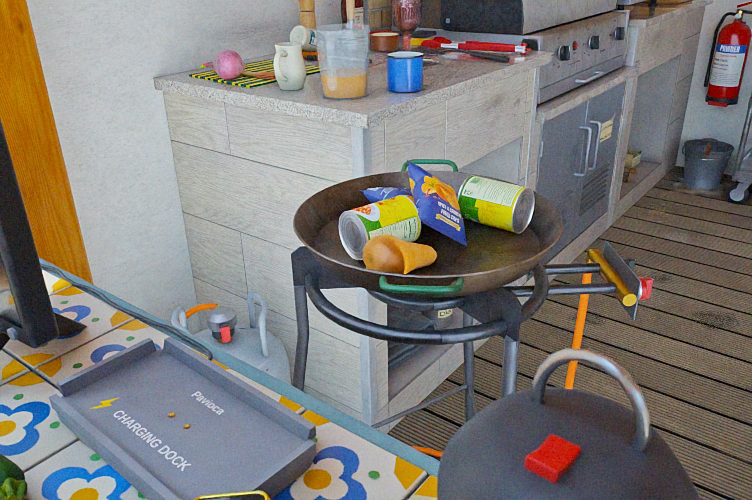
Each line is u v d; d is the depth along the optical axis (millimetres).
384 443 582
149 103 1712
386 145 1437
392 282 858
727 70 3243
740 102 3409
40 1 1435
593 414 290
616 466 262
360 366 1630
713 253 2714
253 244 1725
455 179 1189
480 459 273
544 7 2076
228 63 1574
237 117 1581
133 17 1617
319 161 1462
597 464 263
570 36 2155
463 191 1063
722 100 3303
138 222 1777
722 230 2918
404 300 975
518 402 300
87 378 637
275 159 1551
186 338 728
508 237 1041
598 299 2398
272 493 516
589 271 1105
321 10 2126
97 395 623
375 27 2319
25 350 720
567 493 251
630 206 3168
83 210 1640
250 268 1773
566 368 2025
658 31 2814
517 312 886
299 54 1499
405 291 793
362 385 1653
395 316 1962
